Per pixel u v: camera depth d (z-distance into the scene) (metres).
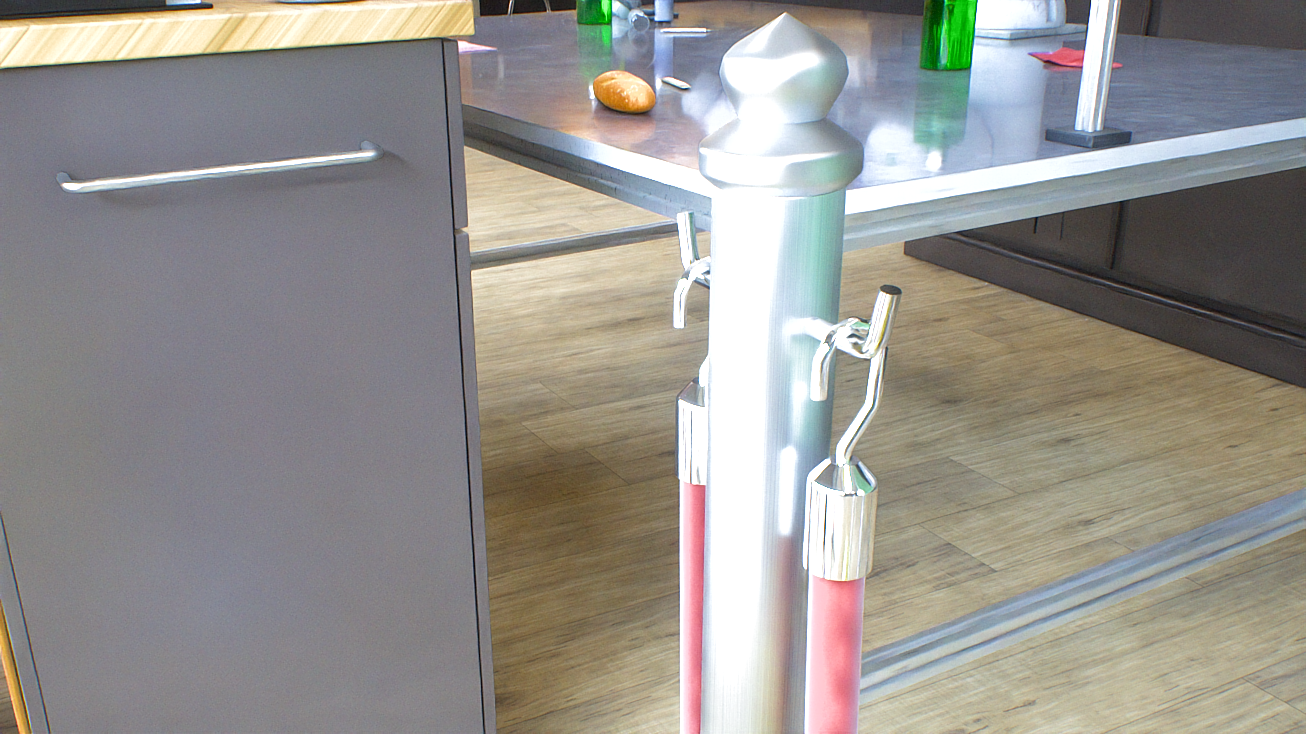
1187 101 1.519
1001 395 2.697
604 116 1.511
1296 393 2.670
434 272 1.210
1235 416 2.562
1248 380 2.746
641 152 1.291
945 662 1.422
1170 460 2.372
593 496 2.284
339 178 1.136
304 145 1.111
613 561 2.058
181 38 1.028
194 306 1.116
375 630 1.319
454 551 1.330
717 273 0.483
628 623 1.881
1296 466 2.336
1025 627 1.485
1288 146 1.415
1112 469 2.341
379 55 1.114
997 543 2.086
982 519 2.166
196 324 1.122
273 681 1.284
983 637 1.441
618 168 1.326
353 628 1.306
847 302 3.335
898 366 2.876
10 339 1.056
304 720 1.317
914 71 1.829
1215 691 1.689
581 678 1.750
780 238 0.461
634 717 1.664
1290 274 2.688
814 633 0.500
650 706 1.686
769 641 0.529
